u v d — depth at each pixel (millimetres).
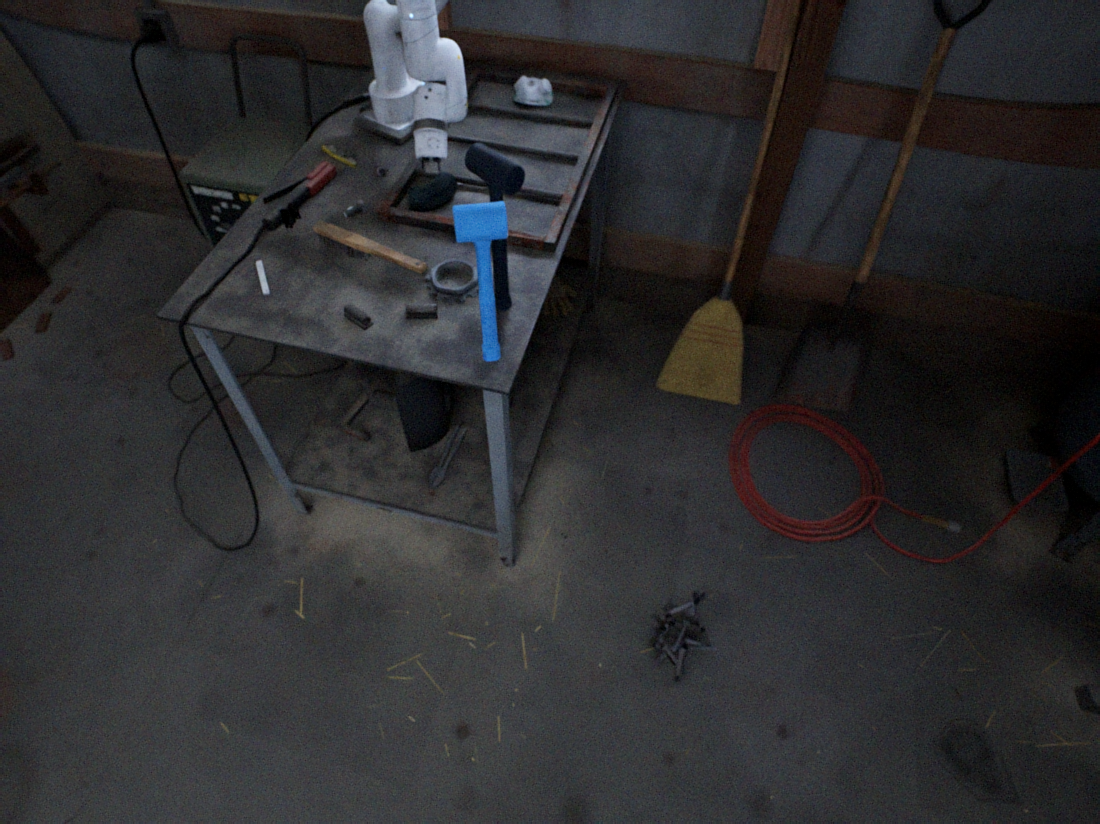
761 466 2156
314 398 2333
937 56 1650
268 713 1709
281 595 1900
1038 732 1667
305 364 2428
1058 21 1625
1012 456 2156
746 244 2116
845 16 1712
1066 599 1876
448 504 1844
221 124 2535
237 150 2147
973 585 1905
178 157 2697
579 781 1614
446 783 1612
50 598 1890
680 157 2146
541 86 1820
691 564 1952
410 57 1430
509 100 1870
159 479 2134
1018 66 1698
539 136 1760
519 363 1284
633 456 2180
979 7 1588
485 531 1818
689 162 2150
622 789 1603
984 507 2059
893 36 1716
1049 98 1735
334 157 1702
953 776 1606
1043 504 2059
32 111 2560
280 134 2201
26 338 2516
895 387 2352
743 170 2122
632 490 2103
